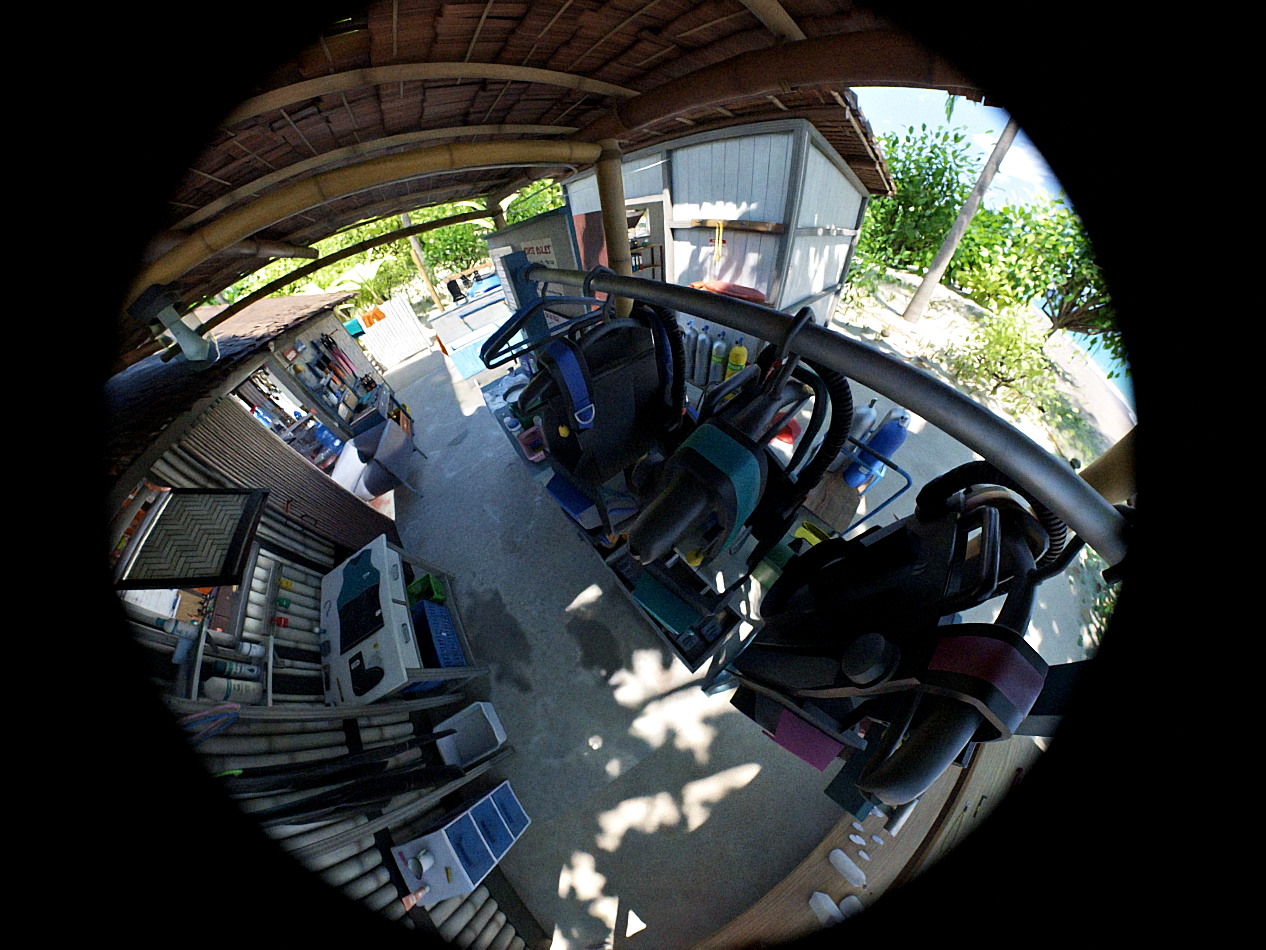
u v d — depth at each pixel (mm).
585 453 586
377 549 1202
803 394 305
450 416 3389
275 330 1115
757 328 226
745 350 2287
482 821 590
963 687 78
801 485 409
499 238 1247
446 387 4031
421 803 498
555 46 193
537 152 431
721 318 254
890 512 1653
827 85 193
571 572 1798
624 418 750
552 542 1974
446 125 368
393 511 2372
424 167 332
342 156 278
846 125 845
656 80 305
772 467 539
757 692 365
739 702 390
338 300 2465
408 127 315
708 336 2527
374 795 337
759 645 443
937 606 136
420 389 4213
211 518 481
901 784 70
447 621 1436
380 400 2559
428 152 312
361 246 916
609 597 1651
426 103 255
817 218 1638
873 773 90
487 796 735
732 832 644
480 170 777
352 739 636
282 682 533
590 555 1870
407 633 963
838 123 854
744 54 168
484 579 1816
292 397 1730
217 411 696
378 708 709
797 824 591
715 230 1923
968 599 110
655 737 1063
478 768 870
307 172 279
